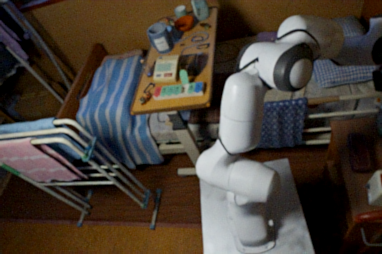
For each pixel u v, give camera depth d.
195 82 1.277
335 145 1.044
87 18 2.065
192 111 1.570
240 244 0.976
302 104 1.167
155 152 1.759
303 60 0.586
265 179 0.702
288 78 0.592
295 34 0.640
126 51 2.298
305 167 1.661
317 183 1.583
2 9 1.983
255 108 0.648
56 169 1.270
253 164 0.738
